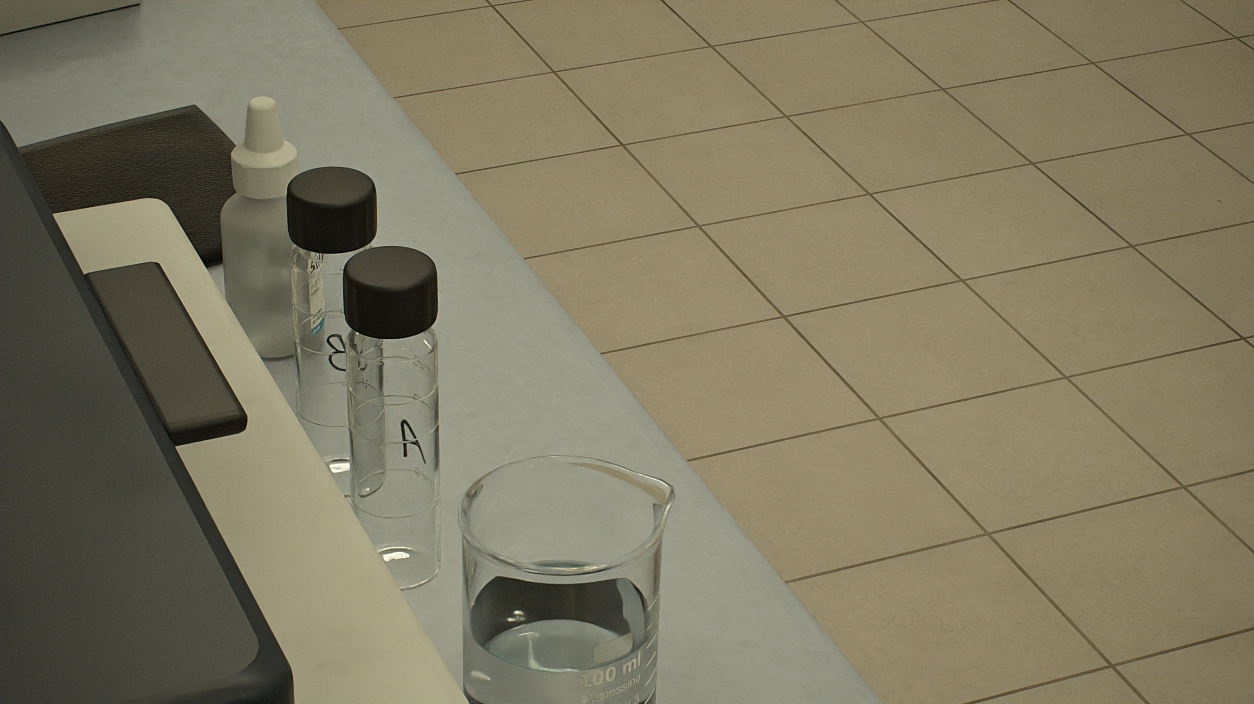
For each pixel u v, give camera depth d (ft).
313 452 1.695
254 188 2.764
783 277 8.992
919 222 9.344
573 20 10.722
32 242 1.715
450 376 2.835
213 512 1.631
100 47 3.507
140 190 3.154
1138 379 8.489
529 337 2.907
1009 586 7.529
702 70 10.353
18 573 1.412
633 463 2.702
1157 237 9.290
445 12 10.759
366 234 2.502
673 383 8.404
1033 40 10.658
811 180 9.594
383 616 1.546
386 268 2.371
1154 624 7.394
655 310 8.787
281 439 1.701
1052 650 7.283
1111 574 7.589
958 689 7.129
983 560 7.632
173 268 1.884
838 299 8.875
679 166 9.664
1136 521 7.816
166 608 1.389
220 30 3.561
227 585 1.407
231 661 1.352
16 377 1.576
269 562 1.588
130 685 1.334
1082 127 10.006
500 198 9.424
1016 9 10.911
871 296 8.897
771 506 7.838
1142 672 7.210
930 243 9.217
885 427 8.216
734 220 9.326
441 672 1.506
